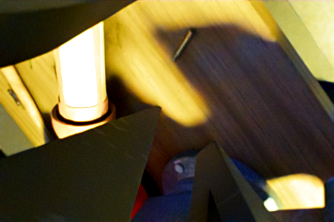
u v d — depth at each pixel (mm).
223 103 213
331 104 189
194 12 186
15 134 610
